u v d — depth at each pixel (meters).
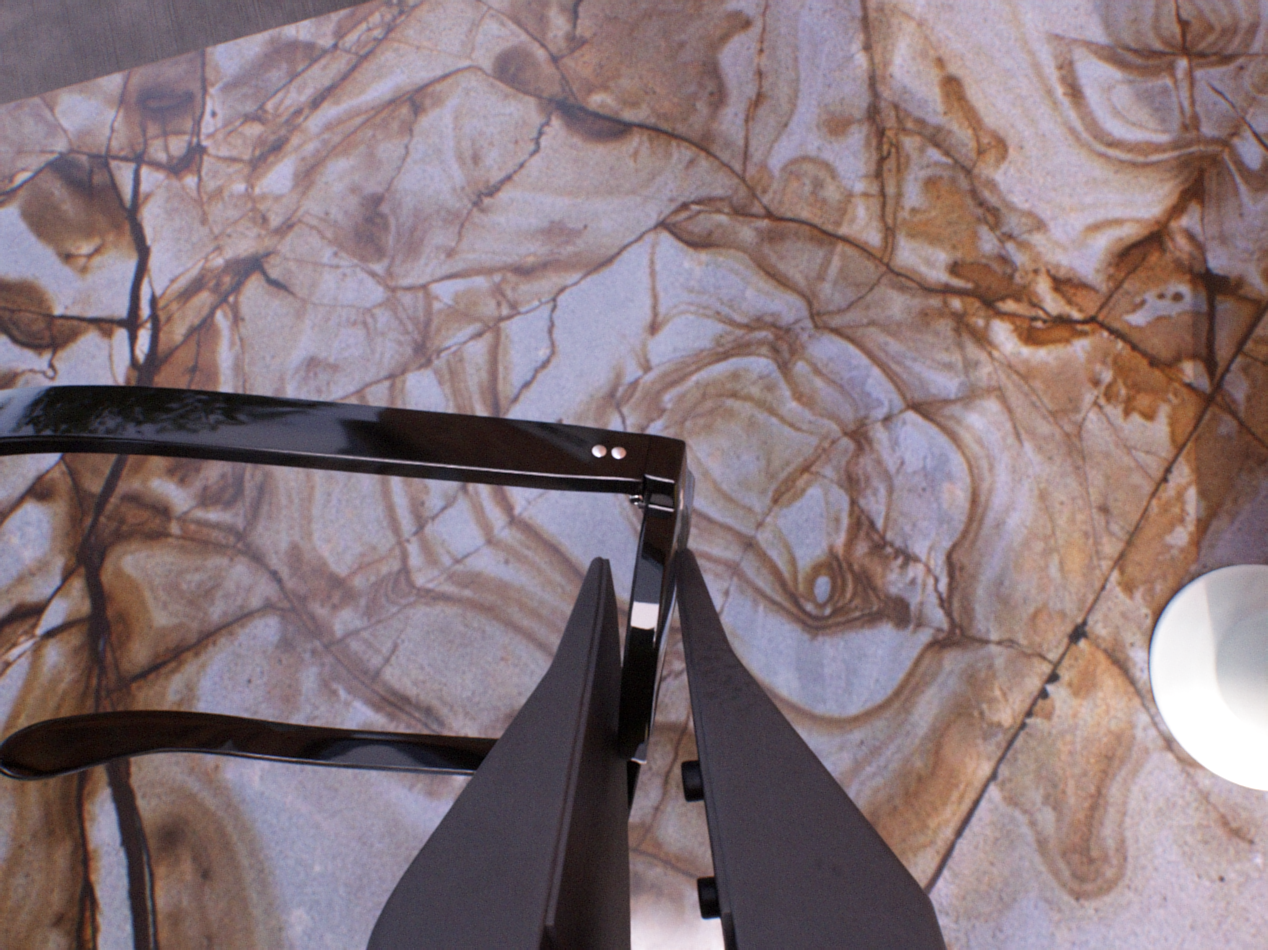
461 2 0.400
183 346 0.375
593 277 0.374
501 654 0.347
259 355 0.373
